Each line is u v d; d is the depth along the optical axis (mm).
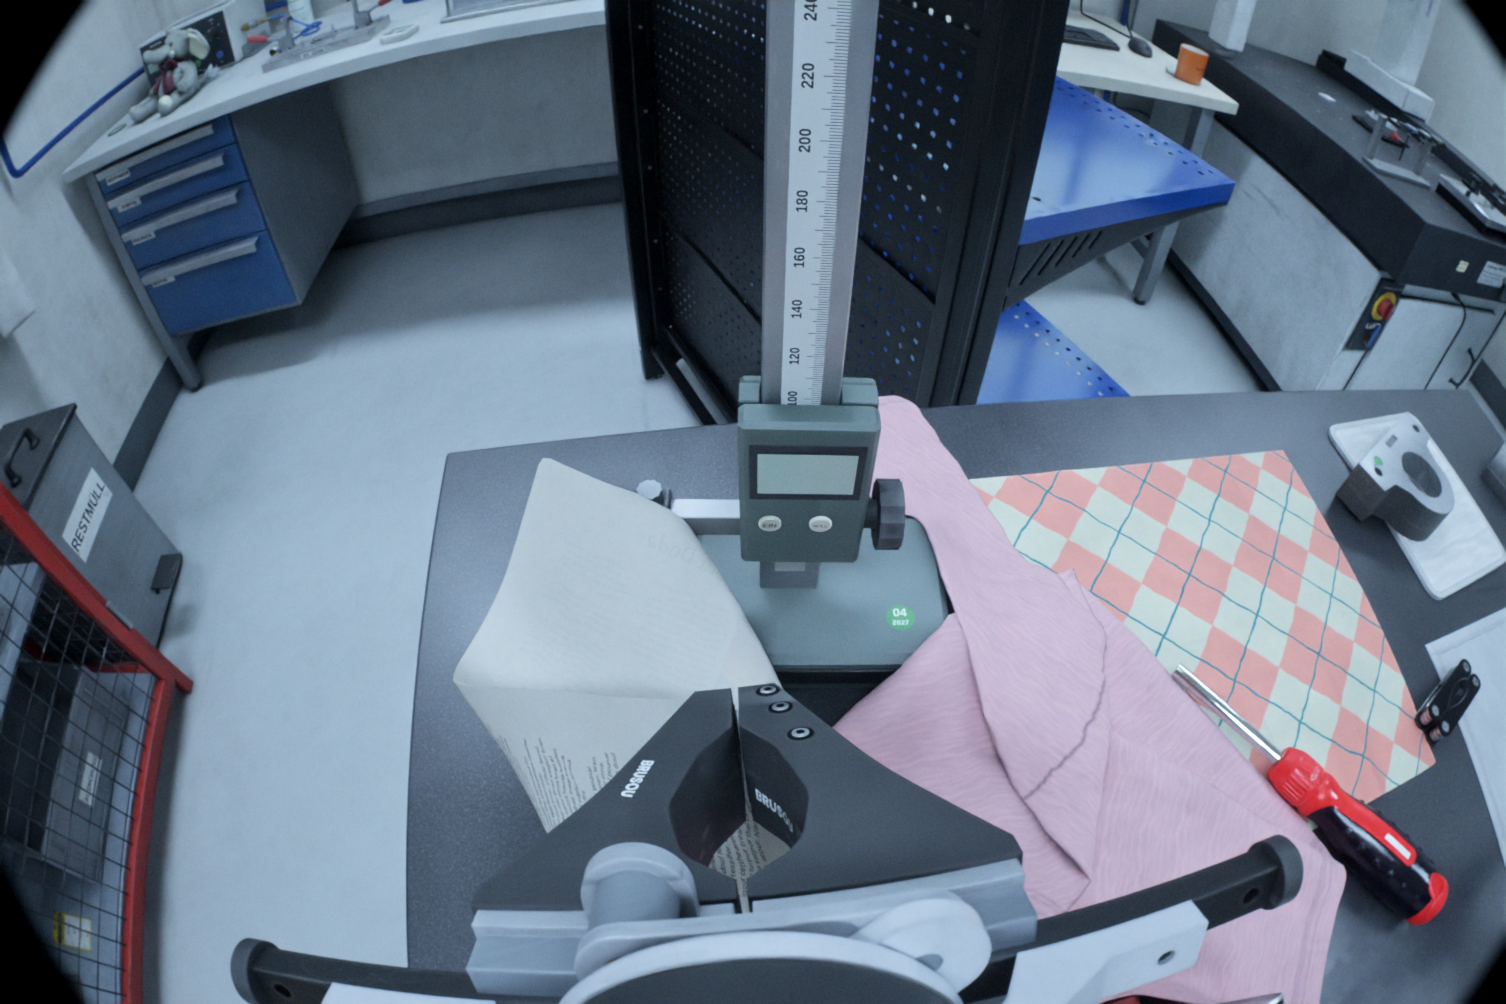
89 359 1340
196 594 1368
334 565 1439
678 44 1067
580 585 318
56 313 1182
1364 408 526
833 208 209
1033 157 544
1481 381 1970
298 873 1027
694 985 66
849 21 163
